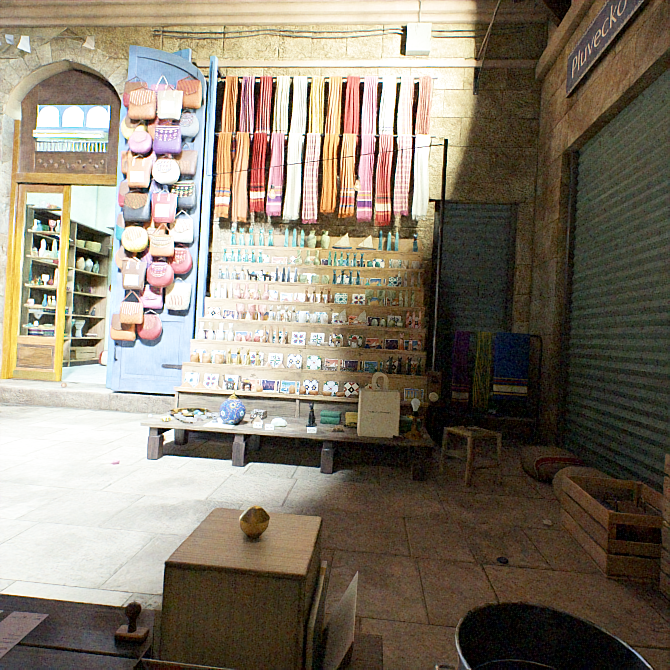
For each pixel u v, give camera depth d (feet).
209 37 15.793
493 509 7.967
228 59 15.866
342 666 2.859
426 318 15.204
